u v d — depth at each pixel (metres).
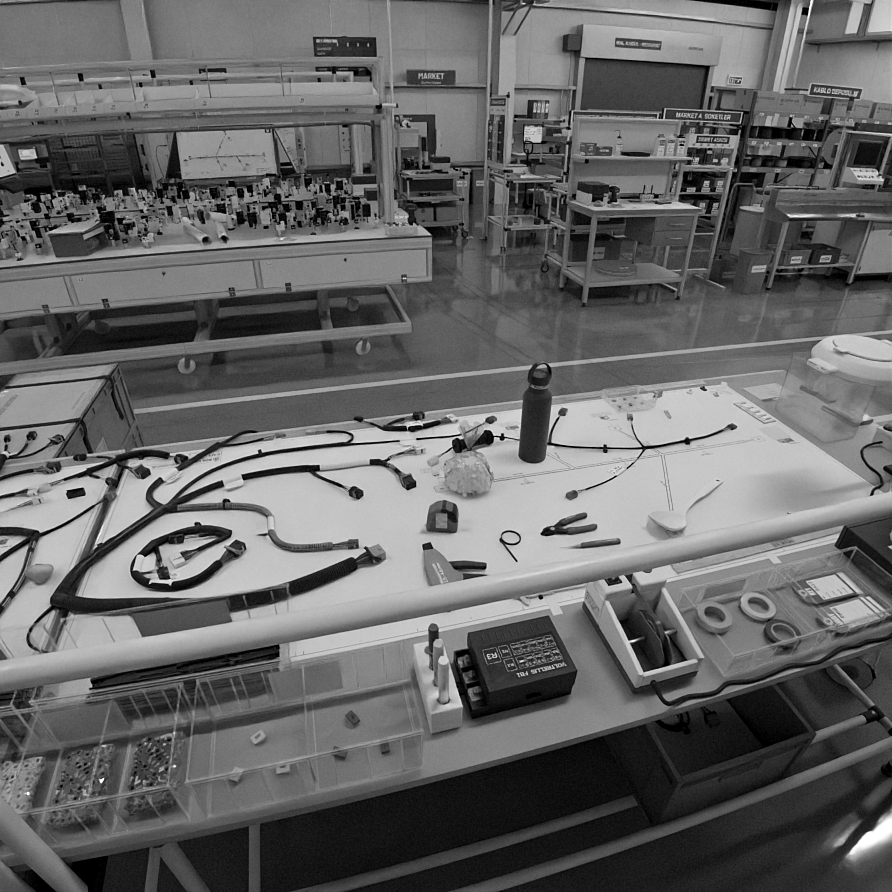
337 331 4.183
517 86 10.010
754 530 0.621
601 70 10.268
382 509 1.272
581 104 10.503
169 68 3.655
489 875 1.413
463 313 5.190
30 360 3.717
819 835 1.470
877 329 5.007
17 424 1.787
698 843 1.469
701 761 1.414
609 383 3.941
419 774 0.767
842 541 1.132
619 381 3.970
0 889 0.617
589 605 0.984
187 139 6.837
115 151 9.061
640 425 1.603
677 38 10.118
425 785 1.617
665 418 1.639
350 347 4.479
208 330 4.203
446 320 5.025
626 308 5.363
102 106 3.353
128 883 1.369
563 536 1.197
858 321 5.185
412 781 0.760
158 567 1.106
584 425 1.601
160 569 1.071
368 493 1.323
